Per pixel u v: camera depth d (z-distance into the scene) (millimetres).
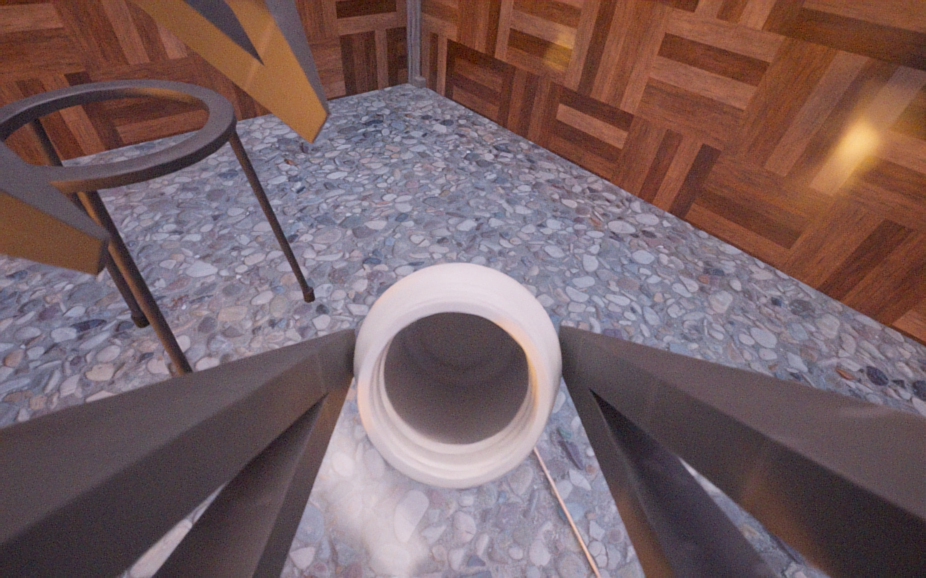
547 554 288
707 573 58
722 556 60
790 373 414
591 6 557
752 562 59
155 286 434
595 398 82
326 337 88
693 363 65
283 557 67
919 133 389
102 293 423
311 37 708
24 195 51
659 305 468
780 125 463
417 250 505
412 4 774
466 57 758
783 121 460
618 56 560
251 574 58
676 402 55
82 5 514
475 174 641
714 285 499
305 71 95
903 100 387
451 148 694
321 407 80
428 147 691
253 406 56
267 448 73
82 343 380
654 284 493
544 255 516
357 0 723
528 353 74
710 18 468
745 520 313
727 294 489
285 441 75
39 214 53
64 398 342
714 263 529
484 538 293
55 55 523
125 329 394
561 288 476
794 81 438
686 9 481
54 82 536
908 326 457
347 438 336
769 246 524
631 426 77
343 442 333
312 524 291
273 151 646
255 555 60
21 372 356
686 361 66
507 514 305
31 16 492
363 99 809
